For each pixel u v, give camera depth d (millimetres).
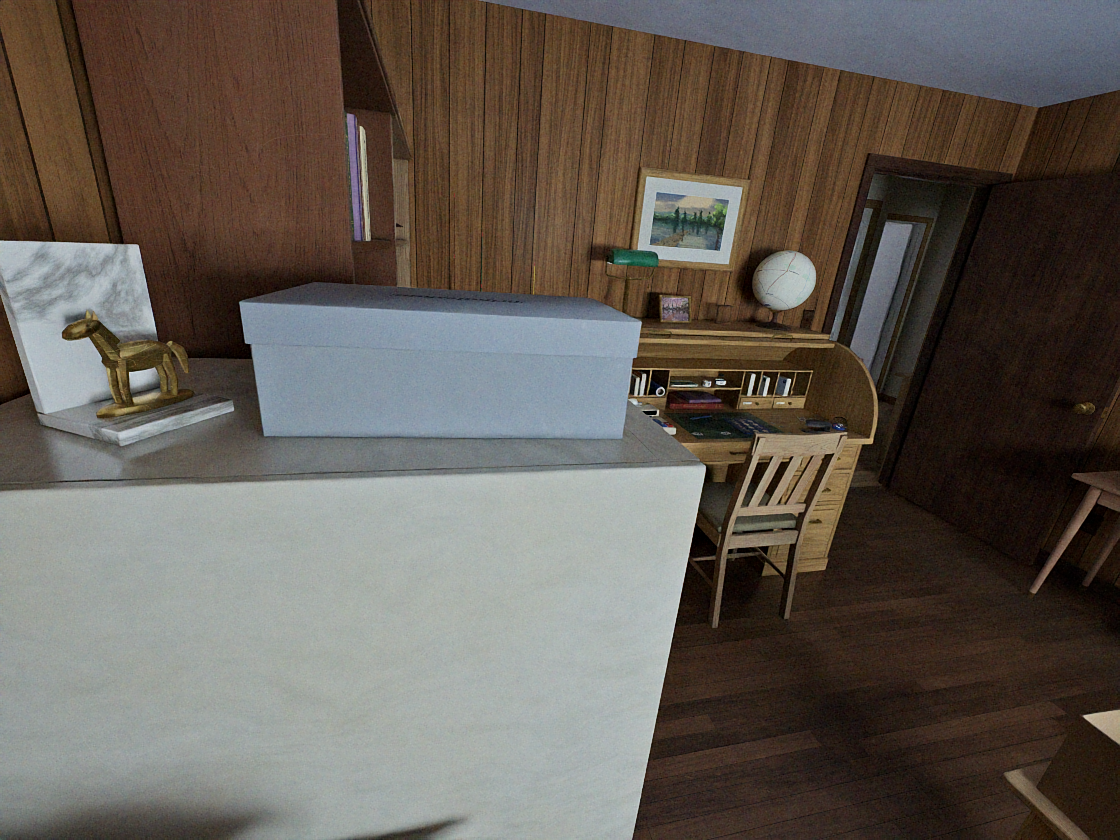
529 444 443
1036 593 2435
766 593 2285
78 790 397
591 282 2475
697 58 2224
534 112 2153
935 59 2195
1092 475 2193
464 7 1967
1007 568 2629
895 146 2588
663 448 457
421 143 2097
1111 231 2309
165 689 383
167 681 381
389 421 428
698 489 432
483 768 495
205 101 591
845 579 2432
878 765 1527
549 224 2332
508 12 2005
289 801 452
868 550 2700
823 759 1533
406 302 439
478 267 2327
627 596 458
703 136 2350
